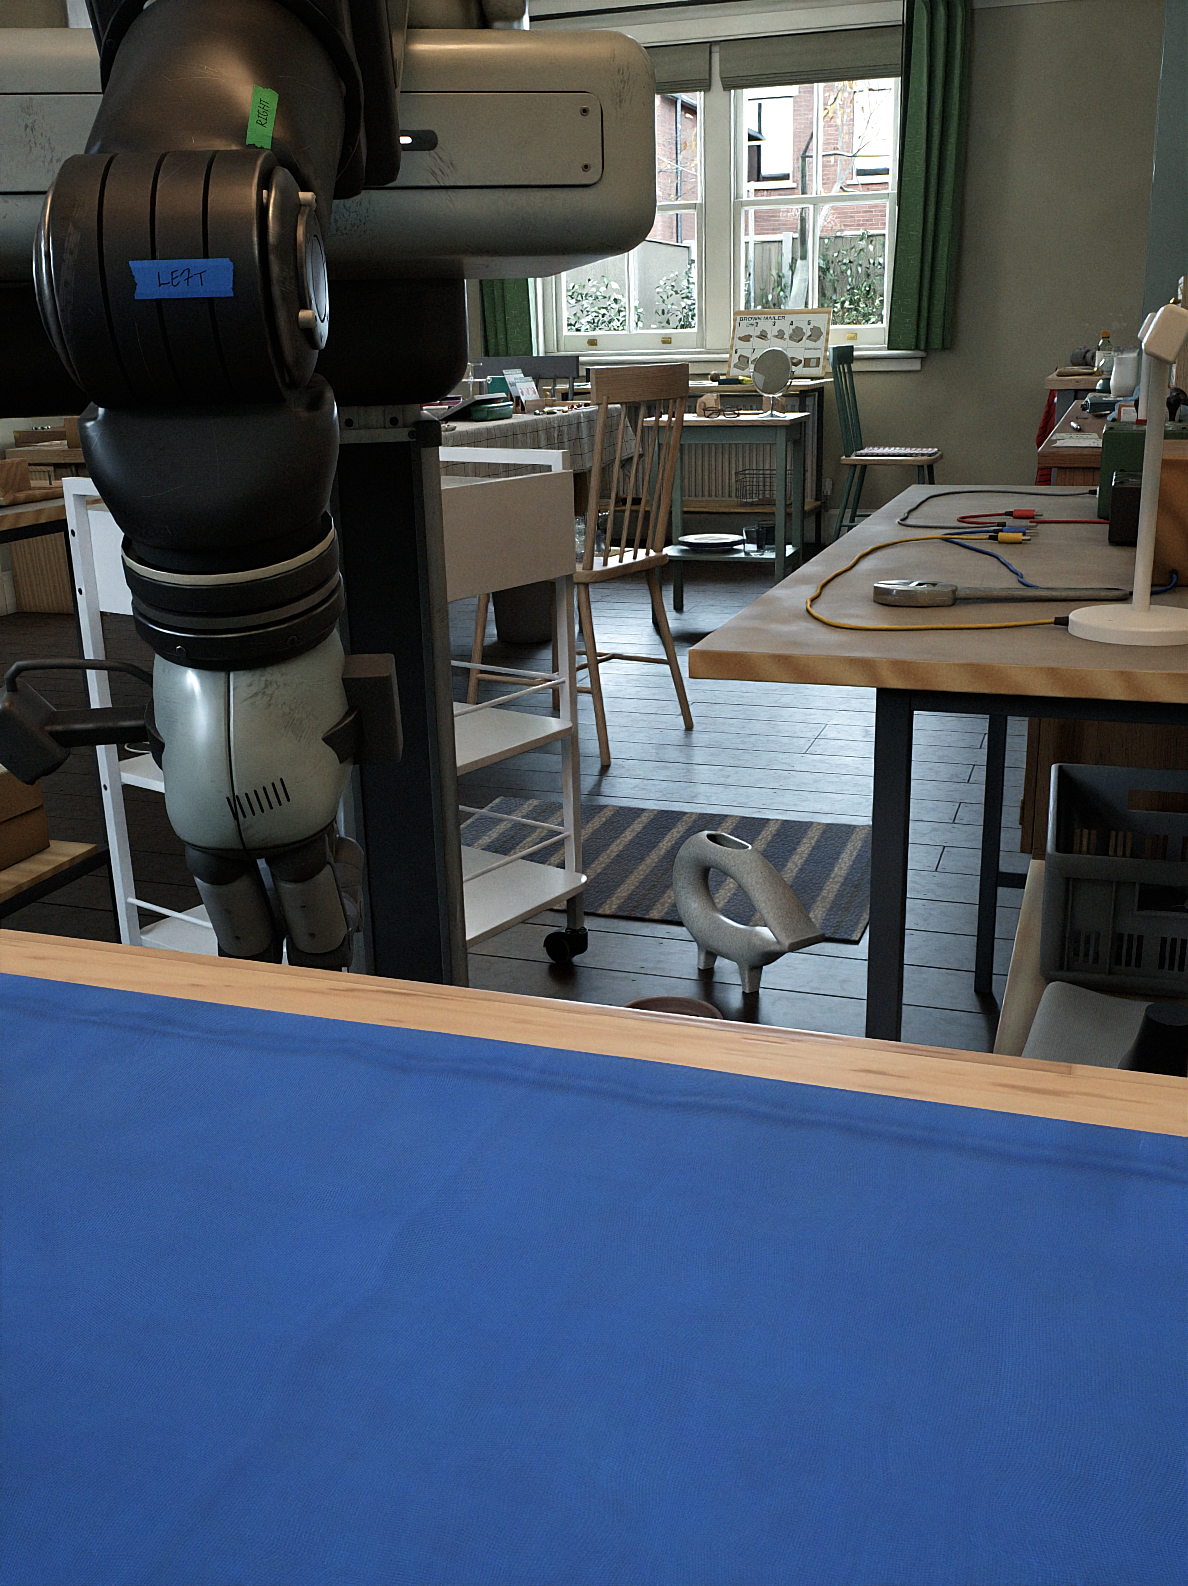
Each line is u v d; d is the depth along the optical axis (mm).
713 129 6814
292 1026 153
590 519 3402
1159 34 6069
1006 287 6535
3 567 5740
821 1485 90
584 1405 98
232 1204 121
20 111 577
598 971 2386
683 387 3549
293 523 395
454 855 981
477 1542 87
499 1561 85
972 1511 88
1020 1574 83
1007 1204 119
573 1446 94
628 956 2442
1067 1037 1598
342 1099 138
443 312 847
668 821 3095
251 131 386
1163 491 1250
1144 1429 94
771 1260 112
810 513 6676
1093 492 1940
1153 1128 131
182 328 355
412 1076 142
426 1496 90
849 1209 119
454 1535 87
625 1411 97
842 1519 88
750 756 3569
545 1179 124
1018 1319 105
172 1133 133
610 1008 157
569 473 2152
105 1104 138
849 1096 136
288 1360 103
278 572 398
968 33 6194
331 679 429
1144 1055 1256
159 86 388
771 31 6540
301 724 419
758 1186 122
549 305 7301
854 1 6402
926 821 3072
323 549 410
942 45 6150
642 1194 121
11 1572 85
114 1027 154
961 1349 102
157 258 348
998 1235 115
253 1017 155
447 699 950
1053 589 1218
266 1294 110
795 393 6869
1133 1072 141
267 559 398
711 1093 137
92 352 358
